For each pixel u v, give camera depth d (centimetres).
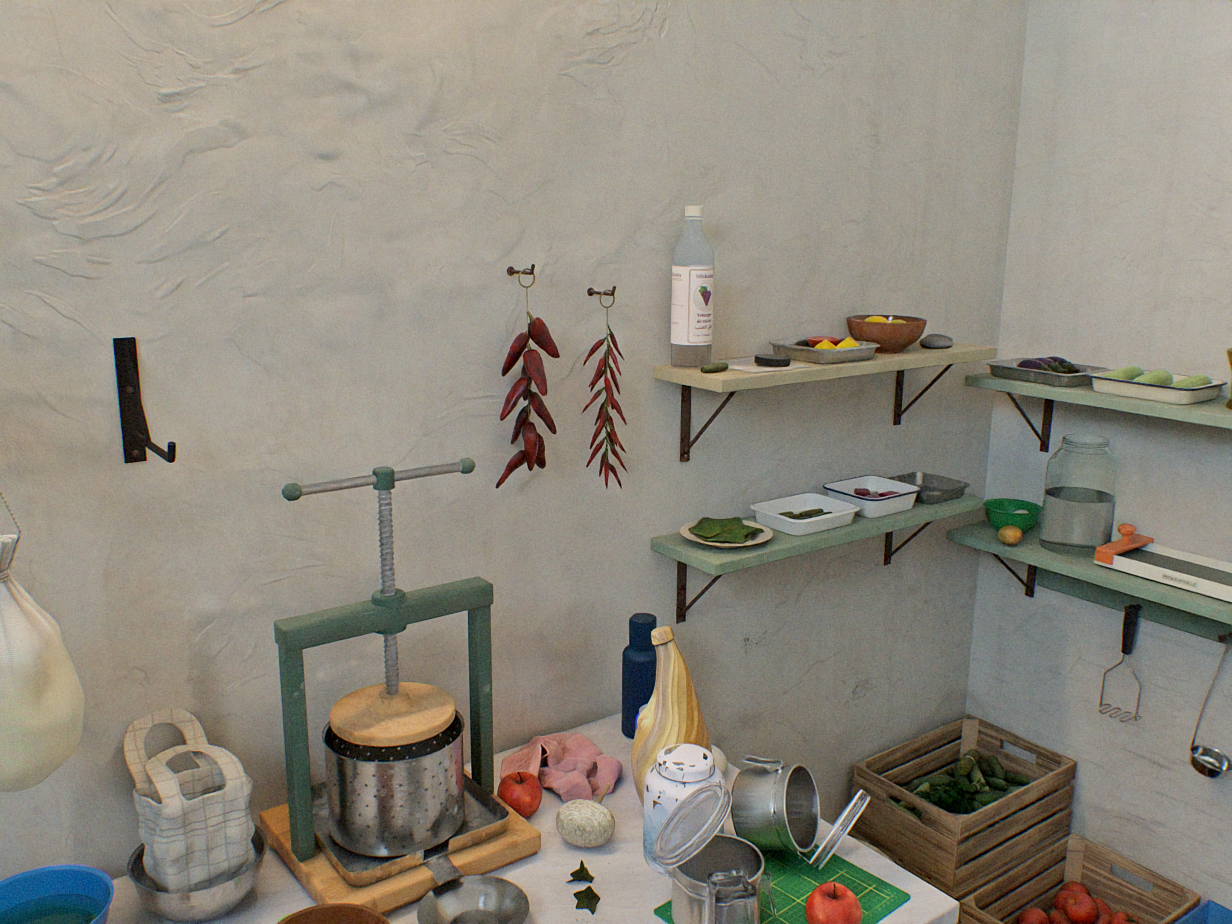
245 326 155.2
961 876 236.5
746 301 211.6
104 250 142.4
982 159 246.2
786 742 244.4
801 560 235.6
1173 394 211.7
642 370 199.6
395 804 153.0
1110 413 242.7
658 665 170.2
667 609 214.8
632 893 154.8
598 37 180.6
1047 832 255.7
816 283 222.1
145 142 142.9
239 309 154.2
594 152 184.4
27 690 126.2
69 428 144.0
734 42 197.7
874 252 230.7
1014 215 255.3
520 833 161.7
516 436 182.6
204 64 145.3
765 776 161.7
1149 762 246.0
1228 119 215.0
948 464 260.5
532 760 182.1
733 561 196.1
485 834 159.1
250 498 160.4
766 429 221.6
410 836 154.8
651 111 189.8
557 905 152.0
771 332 217.2
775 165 209.4
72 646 149.5
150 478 151.4
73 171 138.5
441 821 157.4
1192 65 219.1
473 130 170.4
